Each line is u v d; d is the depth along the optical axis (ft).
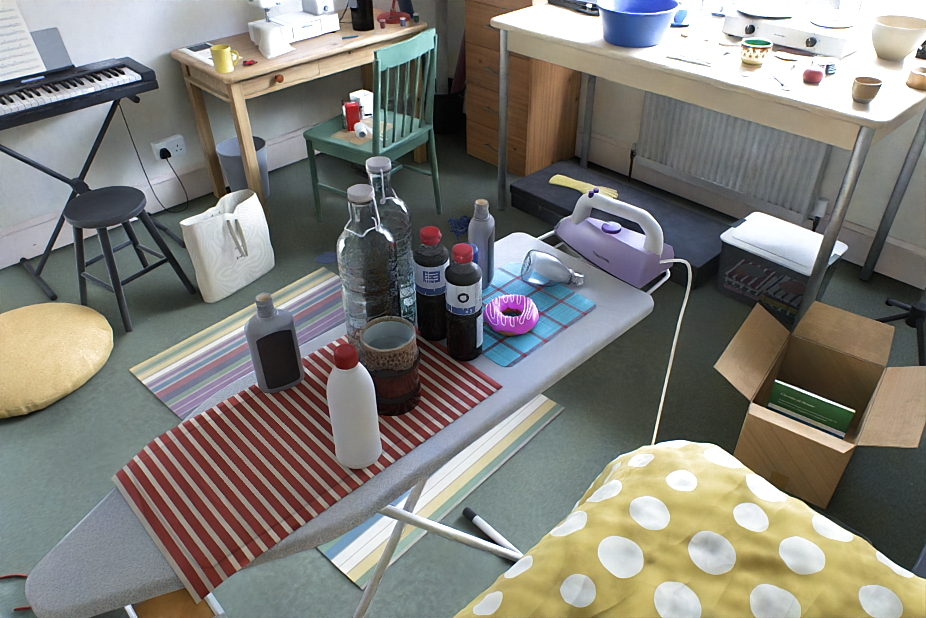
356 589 6.072
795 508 4.549
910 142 8.797
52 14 9.369
